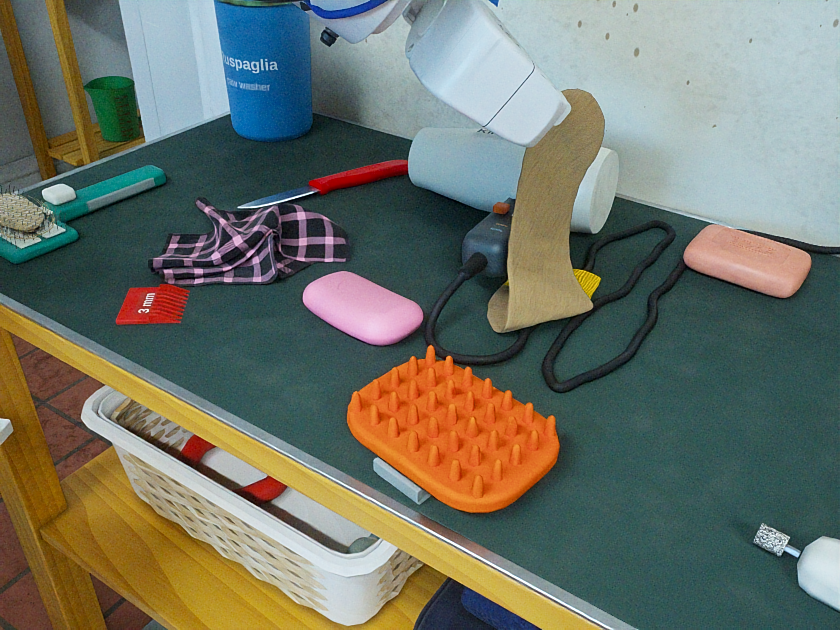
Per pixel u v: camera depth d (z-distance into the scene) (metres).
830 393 0.538
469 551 0.419
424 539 0.436
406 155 0.859
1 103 1.954
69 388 1.476
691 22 0.700
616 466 0.475
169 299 0.605
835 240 0.718
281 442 0.484
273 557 0.755
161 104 1.560
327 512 0.881
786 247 0.652
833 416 0.518
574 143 0.569
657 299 0.623
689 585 0.406
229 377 0.535
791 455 0.487
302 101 0.873
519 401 0.522
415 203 0.763
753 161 0.725
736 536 0.433
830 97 0.667
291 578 0.750
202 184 0.785
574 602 0.395
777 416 0.517
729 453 0.487
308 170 0.820
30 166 2.058
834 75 0.658
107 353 0.553
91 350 0.557
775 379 0.549
